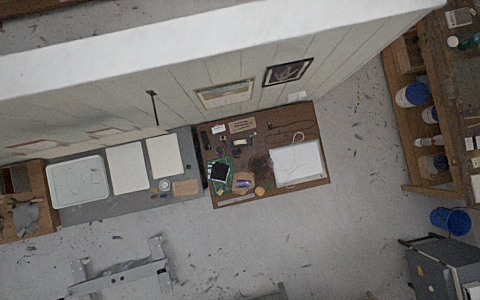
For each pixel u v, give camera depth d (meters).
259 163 1.896
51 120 1.208
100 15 2.924
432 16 2.007
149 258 2.836
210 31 0.857
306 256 2.837
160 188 1.991
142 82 0.997
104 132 1.658
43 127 1.288
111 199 2.011
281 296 2.572
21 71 0.852
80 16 2.923
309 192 2.859
